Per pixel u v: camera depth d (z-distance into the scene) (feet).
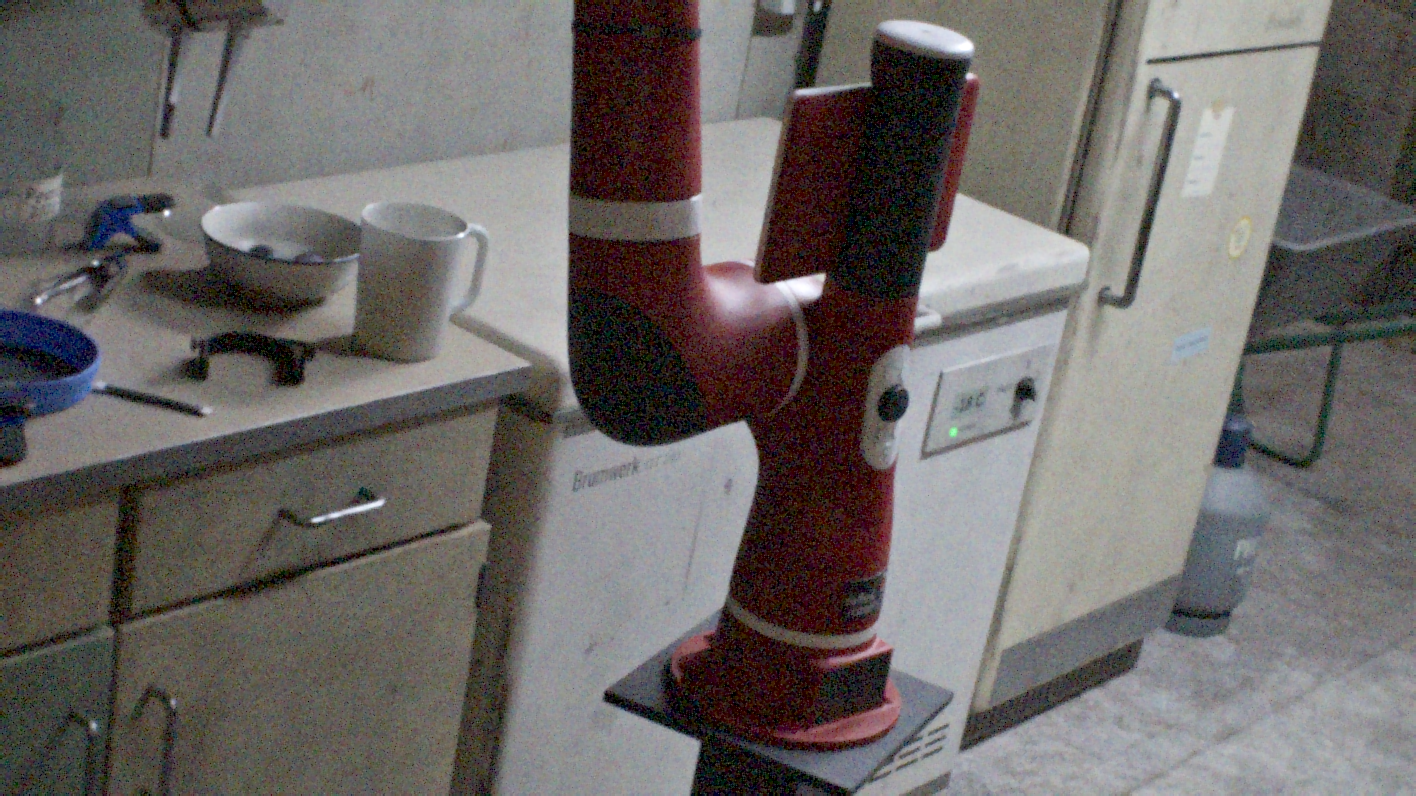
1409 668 14.146
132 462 7.043
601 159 6.478
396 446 7.923
